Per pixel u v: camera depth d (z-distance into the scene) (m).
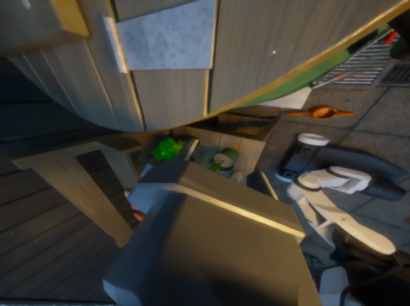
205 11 0.053
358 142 0.970
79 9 0.083
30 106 0.377
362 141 0.956
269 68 0.055
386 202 1.092
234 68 0.061
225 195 0.070
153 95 0.095
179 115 0.093
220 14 0.053
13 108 0.356
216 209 0.062
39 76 0.181
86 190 0.510
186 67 0.069
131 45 0.078
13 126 0.368
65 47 0.116
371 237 0.471
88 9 0.082
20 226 0.467
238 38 0.054
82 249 0.715
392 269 0.389
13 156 0.335
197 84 0.074
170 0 0.058
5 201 0.413
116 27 0.077
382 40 0.421
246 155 0.587
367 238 0.467
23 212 0.458
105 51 0.095
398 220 1.122
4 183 0.396
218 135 0.603
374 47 0.696
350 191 0.884
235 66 0.060
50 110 0.412
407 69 0.753
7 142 0.370
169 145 0.530
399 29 0.063
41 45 0.120
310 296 0.053
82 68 0.120
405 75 0.719
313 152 0.974
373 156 0.873
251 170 0.620
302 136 0.997
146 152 0.679
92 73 0.117
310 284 0.057
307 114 1.029
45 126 0.417
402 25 0.061
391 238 1.233
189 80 0.075
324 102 0.942
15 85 0.344
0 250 0.450
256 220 0.070
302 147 0.992
